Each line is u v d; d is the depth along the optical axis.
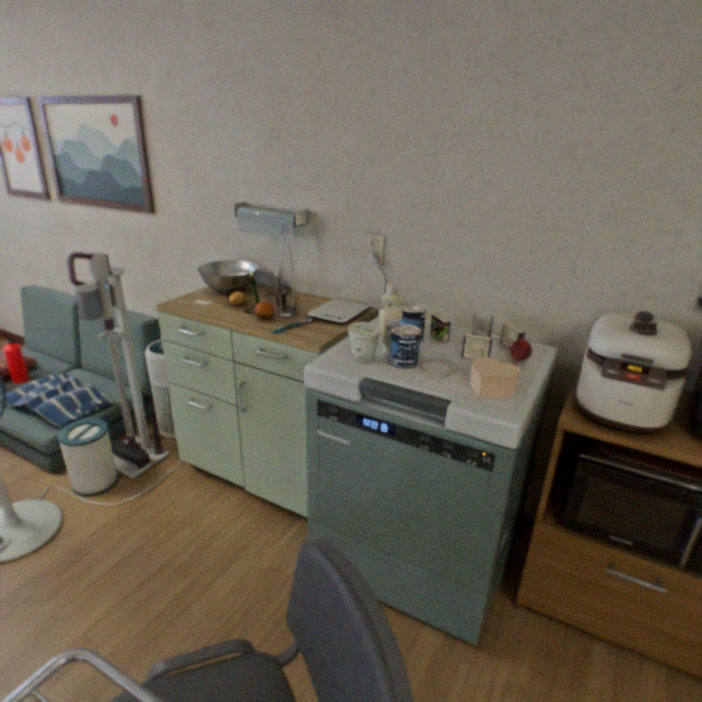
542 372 1.561
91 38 2.362
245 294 2.248
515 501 1.635
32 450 2.452
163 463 2.537
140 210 2.582
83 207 2.838
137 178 2.526
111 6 2.237
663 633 1.548
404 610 1.759
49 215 3.024
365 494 1.645
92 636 1.682
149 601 1.814
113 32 2.285
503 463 1.350
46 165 2.867
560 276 1.729
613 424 1.413
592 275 1.678
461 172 1.765
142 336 2.734
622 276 1.634
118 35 2.277
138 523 2.161
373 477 1.600
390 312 1.593
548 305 1.785
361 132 1.888
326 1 1.773
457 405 1.372
